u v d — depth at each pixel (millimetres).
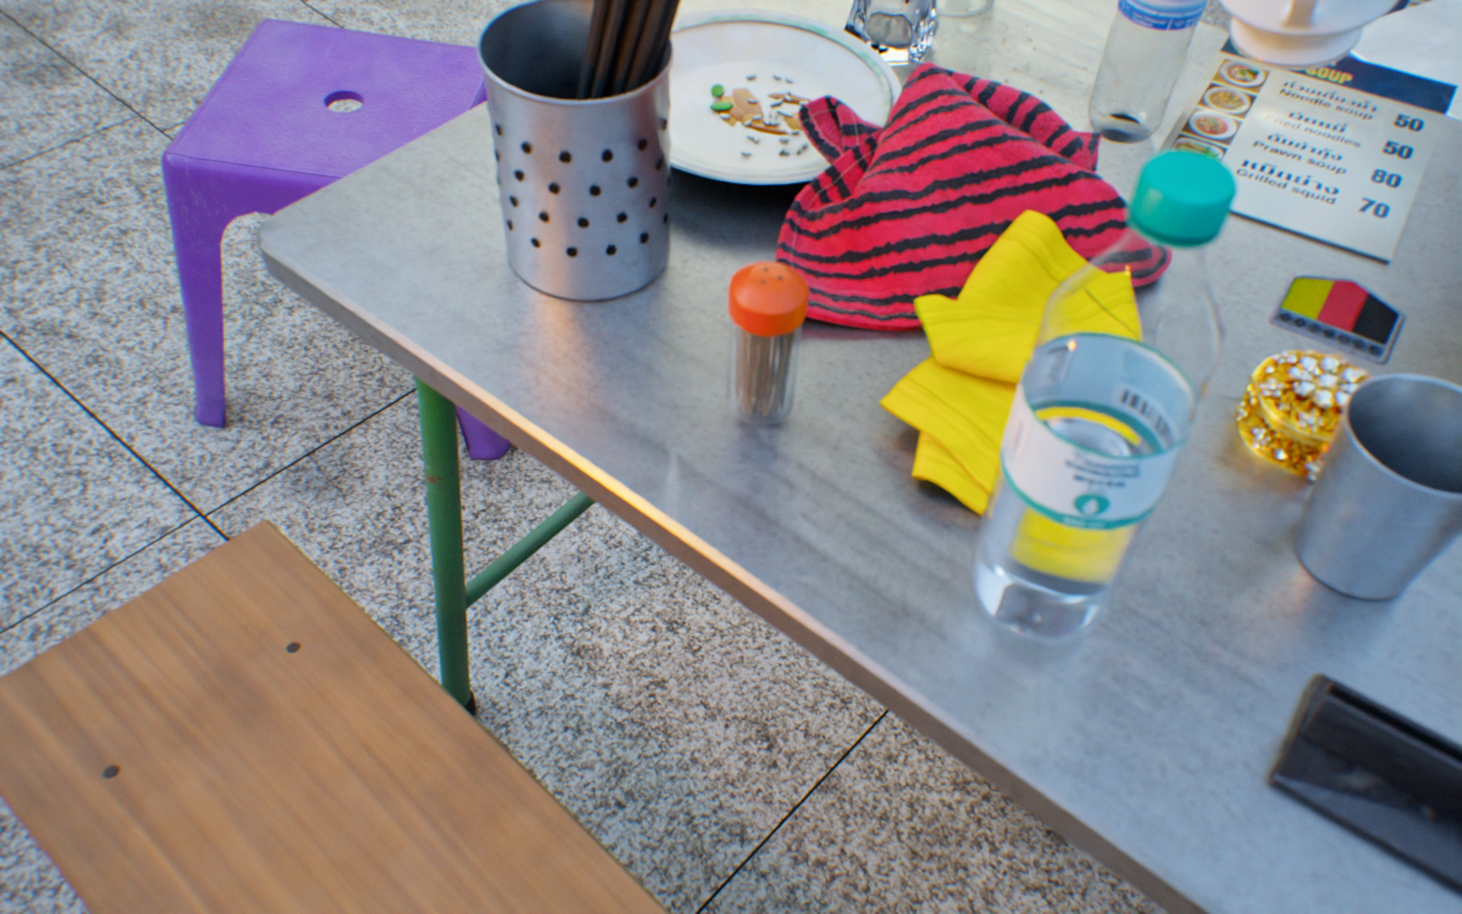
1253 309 737
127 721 766
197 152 1126
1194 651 578
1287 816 528
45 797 734
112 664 790
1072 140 751
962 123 734
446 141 798
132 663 791
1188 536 622
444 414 810
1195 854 514
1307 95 884
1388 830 521
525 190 663
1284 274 760
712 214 767
